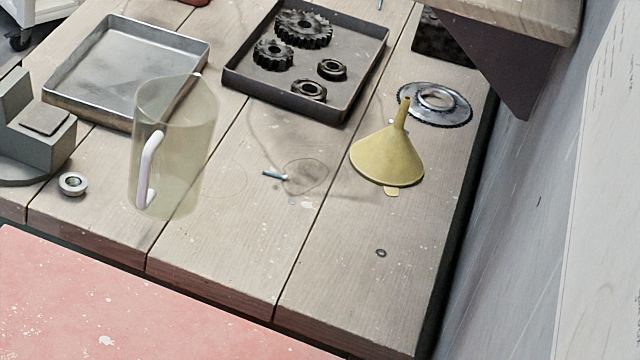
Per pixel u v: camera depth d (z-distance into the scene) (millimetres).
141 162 1229
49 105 1377
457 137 1585
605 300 442
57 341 1109
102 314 1148
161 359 1107
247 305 1267
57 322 1130
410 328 1241
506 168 1199
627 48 617
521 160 1059
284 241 1341
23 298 1153
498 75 1089
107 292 1177
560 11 939
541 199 799
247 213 1377
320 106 1556
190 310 1171
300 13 1797
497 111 1754
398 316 1255
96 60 1626
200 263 1287
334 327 1231
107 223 1325
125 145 1463
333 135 1549
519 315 701
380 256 1337
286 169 1466
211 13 1801
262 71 1662
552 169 797
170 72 1625
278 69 1669
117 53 1650
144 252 1293
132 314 1154
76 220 1322
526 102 1093
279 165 1472
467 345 952
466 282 1193
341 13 1793
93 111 1479
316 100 1588
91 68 1606
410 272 1322
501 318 786
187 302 1180
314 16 1794
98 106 1472
